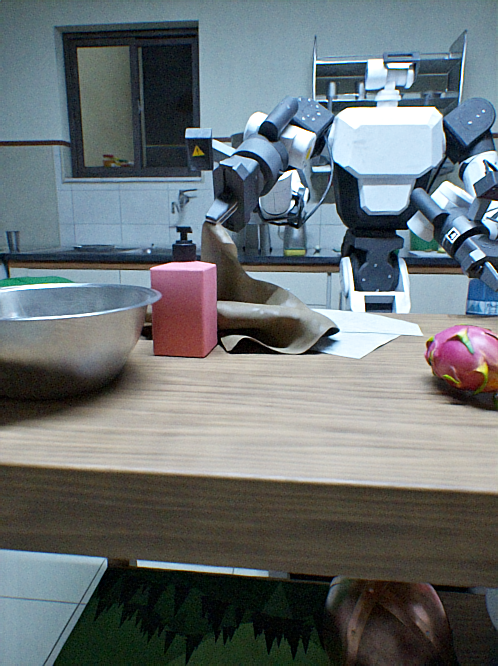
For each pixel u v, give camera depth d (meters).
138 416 0.485
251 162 0.773
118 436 0.441
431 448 0.419
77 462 0.394
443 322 0.929
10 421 0.473
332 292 2.347
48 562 1.499
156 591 1.060
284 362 0.669
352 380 0.595
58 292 0.679
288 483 0.370
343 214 1.302
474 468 0.385
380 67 1.188
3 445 0.423
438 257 2.246
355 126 1.183
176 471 0.381
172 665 0.884
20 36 2.799
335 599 0.862
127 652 0.911
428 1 2.536
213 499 0.380
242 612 1.004
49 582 1.416
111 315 0.506
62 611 1.312
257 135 0.823
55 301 0.678
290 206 1.098
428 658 0.779
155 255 2.380
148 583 1.083
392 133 1.182
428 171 1.246
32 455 0.405
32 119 2.894
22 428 0.457
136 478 0.383
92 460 0.397
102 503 0.392
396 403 0.521
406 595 0.817
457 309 2.300
